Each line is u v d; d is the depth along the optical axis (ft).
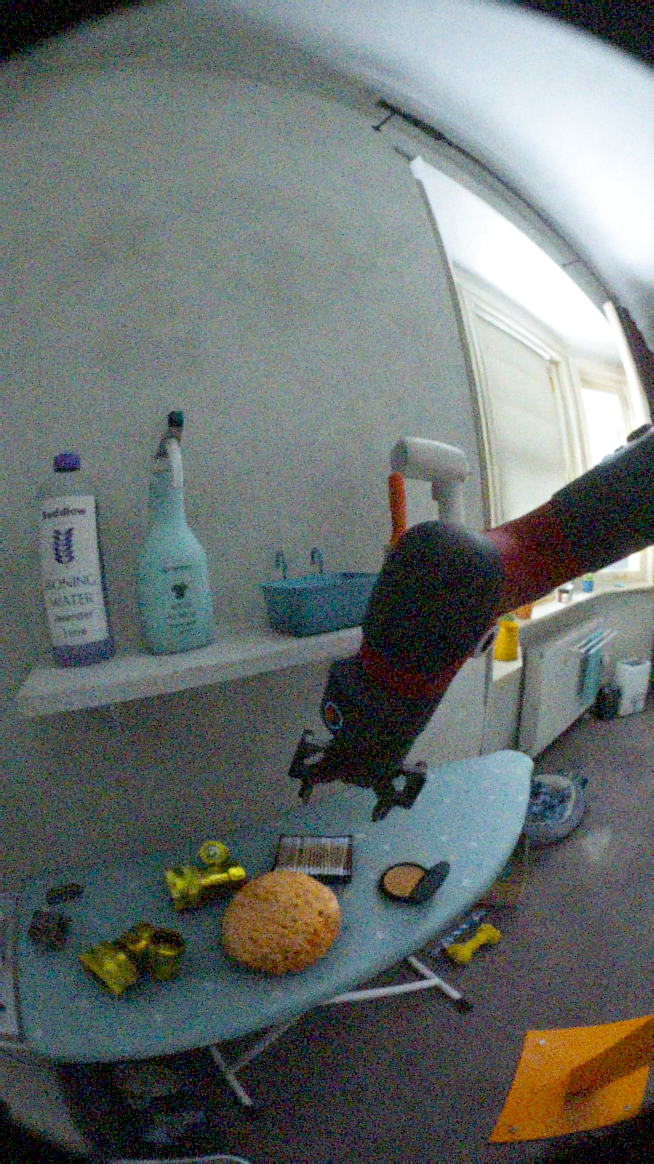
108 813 1.584
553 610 5.602
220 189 1.531
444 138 2.061
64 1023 0.473
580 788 4.600
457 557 0.792
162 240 1.447
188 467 1.725
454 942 2.860
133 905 1.214
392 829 1.783
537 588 1.080
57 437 1.384
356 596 1.600
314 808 2.030
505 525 1.143
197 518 1.771
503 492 5.328
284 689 2.078
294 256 1.872
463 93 1.442
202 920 1.189
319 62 1.145
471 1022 1.738
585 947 2.167
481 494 2.858
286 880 1.145
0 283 1.036
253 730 1.996
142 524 1.638
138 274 1.431
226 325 1.728
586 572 0.998
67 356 1.339
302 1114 0.853
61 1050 0.337
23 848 1.312
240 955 0.905
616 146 1.335
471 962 2.521
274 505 1.972
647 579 7.293
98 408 1.465
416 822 1.813
